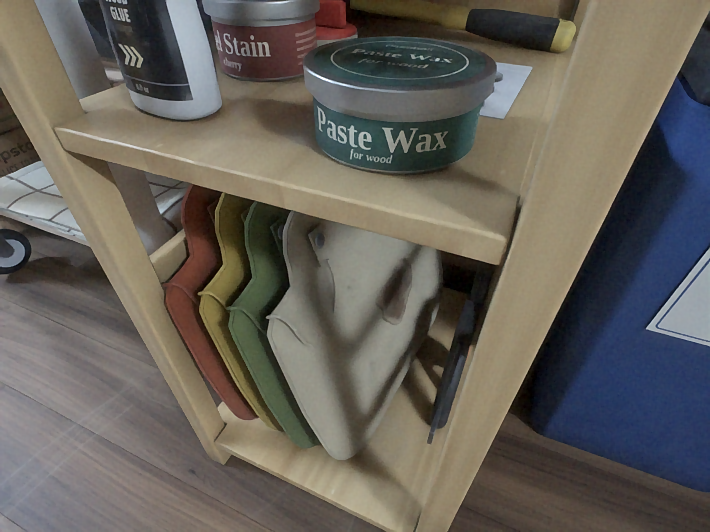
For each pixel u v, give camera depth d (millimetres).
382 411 532
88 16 531
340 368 425
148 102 253
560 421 576
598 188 139
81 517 534
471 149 229
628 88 118
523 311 185
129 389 675
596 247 483
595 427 555
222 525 528
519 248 166
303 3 290
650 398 481
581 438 583
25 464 583
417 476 504
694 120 299
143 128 247
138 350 735
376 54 215
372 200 188
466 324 505
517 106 280
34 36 228
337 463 515
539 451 604
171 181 802
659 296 389
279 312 357
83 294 839
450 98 180
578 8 412
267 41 295
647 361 446
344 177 204
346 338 428
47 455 593
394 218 185
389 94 175
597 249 476
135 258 336
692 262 356
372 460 518
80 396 665
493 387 227
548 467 587
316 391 405
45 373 697
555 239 157
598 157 133
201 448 603
